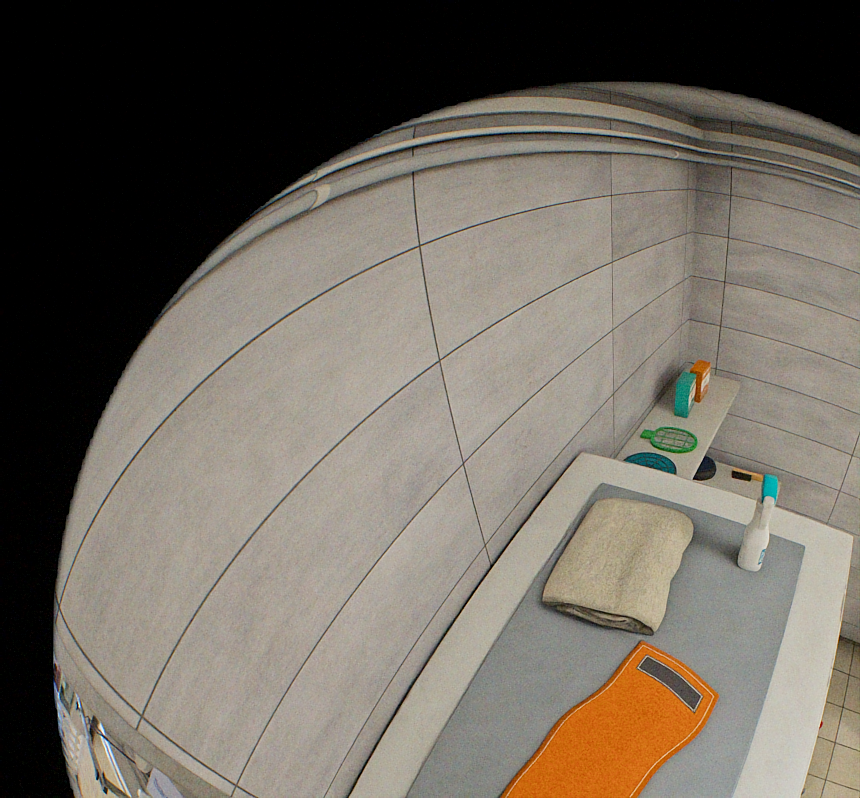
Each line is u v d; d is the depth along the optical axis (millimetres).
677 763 742
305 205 186
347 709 682
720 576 927
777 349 1523
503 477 895
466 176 382
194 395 256
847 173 721
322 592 562
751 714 782
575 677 819
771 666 827
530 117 341
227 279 196
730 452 2019
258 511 412
